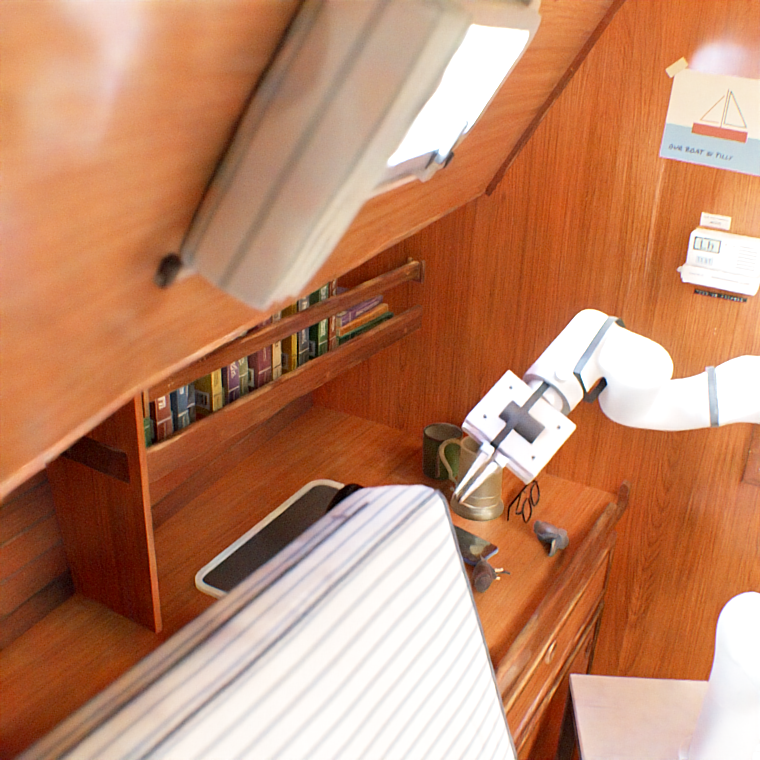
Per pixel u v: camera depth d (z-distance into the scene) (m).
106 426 1.161
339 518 0.837
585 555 1.450
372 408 1.953
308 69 0.495
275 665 0.635
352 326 1.666
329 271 1.021
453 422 1.851
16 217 0.352
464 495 1.025
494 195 1.629
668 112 1.413
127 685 0.620
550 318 1.654
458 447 1.711
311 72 0.495
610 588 1.783
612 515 1.581
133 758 0.534
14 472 0.565
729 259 1.401
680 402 1.144
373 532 0.786
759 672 1.095
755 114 1.343
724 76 1.348
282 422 1.915
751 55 1.317
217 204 0.553
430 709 0.789
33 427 0.544
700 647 1.717
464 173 1.330
